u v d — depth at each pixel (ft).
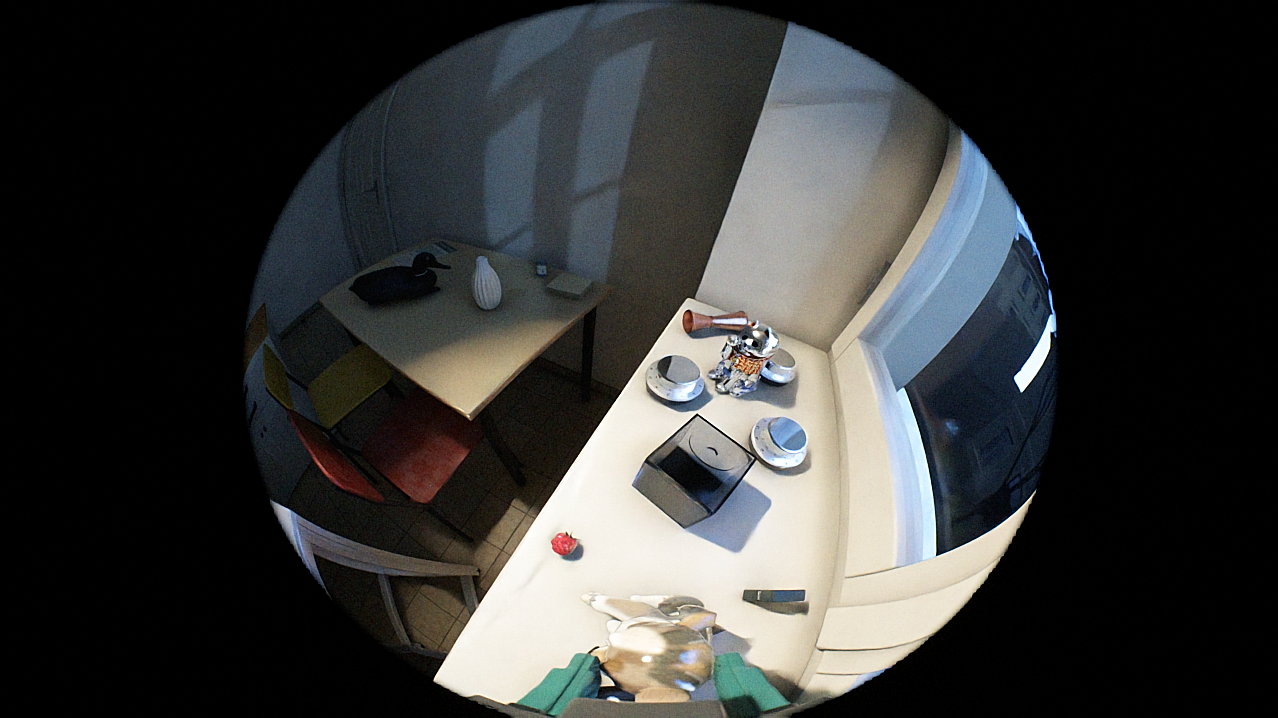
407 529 2.652
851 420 1.114
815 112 0.866
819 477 1.070
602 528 0.801
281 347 2.234
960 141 0.364
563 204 2.883
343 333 4.685
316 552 0.830
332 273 5.056
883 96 0.576
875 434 0.905
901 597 0.369
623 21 1.026
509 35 1.083
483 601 0.544
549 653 0.468
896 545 0.531
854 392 1.185
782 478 1.044
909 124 0.630
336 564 1.622
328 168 2.625
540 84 1.805
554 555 0.706
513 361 2.177
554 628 0.536
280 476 1.637
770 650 0.531
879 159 0.896
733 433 1.172
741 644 0.555
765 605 0.663
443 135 2.448
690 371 1.209
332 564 1.562
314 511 2.010
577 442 4.333
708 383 1.365
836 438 1.250
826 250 1.385
